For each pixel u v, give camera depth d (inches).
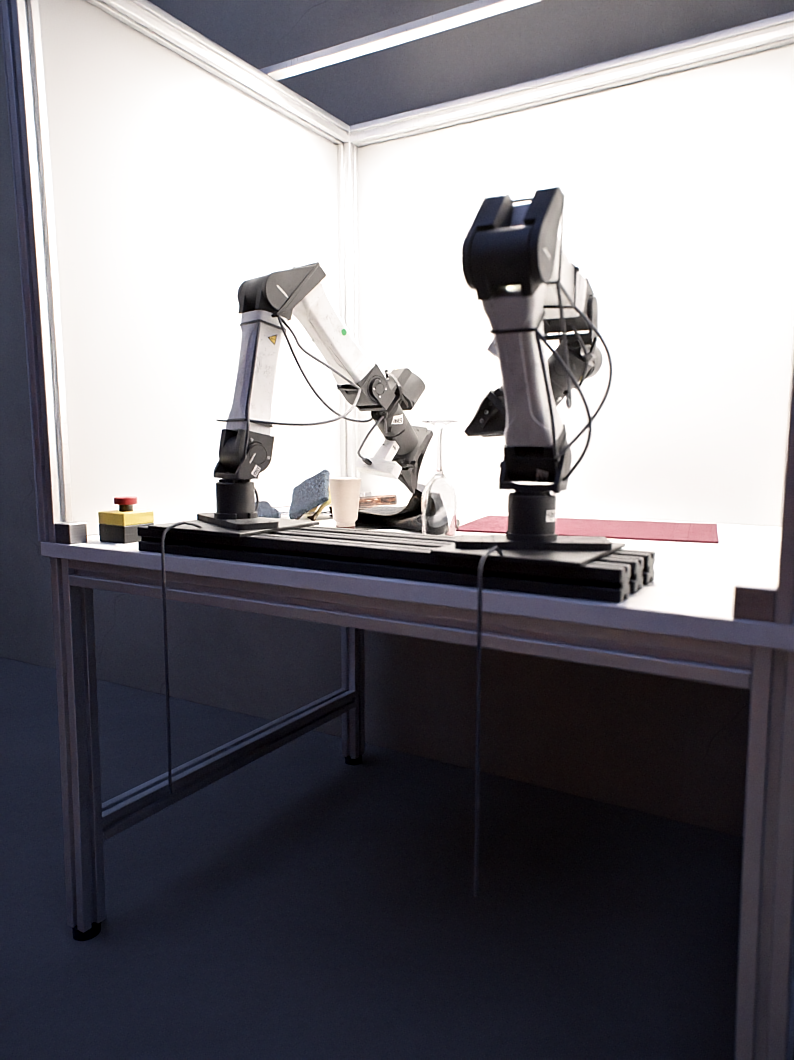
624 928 59.83
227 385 69.95
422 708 90.12
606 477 72.42
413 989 53.19
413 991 53.01
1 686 116.99
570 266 40.07
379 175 81.19
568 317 42.40
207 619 106.56
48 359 53.07
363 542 43.20
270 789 82.66
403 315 81.51
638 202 68.45
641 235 68.61
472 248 34.11
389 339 82.69
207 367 67.72
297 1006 51.67
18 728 100.25
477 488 79.29
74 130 55.55
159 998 52.50
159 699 110.88
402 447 59.28
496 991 53.05
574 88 68.75
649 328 69.07
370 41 64.06
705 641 33.07
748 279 64.72
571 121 70.66
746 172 64.02
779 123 62.53
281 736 77.00
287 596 44.62
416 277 80.26
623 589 35.11
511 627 37.62
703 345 66.97
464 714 87.32
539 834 73.53
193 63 64.44
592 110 69.64
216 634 105.99
